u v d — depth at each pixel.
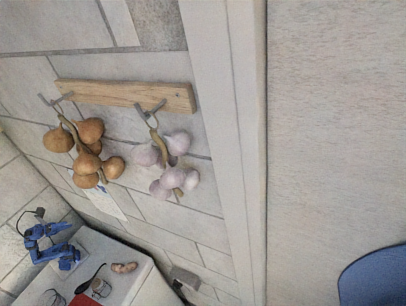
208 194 0.574
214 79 0.331
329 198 0.443
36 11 0.425
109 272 1.084
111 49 0.408
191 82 0.373
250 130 0.368
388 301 0.515
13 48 0.540
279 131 0.395
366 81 0.287
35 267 1.229
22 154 1.090
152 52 0.370
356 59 0.277
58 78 0.527
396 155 0.330
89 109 0.565
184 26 0.299
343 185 0.408
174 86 0.374
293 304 0.884
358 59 0.276
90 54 0.437
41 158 1.015
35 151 0.979
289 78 0.328
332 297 0.704
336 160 0.381
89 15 0.376
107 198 0.945
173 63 0.364
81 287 1.036
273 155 0.436
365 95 0.298
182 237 0.859
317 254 0.586
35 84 0.604
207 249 0.823
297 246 0.604
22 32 0.485
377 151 0.339
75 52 0.456
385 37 0.251
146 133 0.522
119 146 0.618
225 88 0.333
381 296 0.547
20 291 1.178
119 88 0.431
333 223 0.484
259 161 0.407
